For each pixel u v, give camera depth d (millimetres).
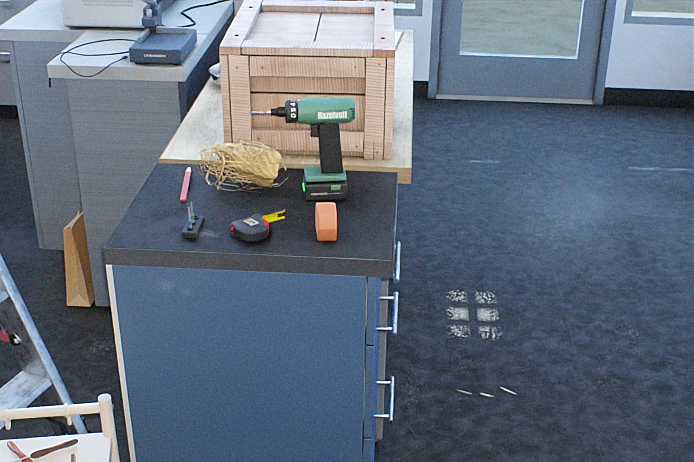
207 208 2003
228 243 1865
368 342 1905
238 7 3362
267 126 2234
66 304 3244
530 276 3449
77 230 3158
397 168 2205
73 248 3165
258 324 1901
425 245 3652
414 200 4007
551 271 3483
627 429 2682
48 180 3256
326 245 1862
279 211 1994
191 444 2061
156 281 1871
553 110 5007
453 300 3296
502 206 3965
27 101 3123
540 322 3176
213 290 1871
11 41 3032
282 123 2229
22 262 3500
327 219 1855
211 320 1905
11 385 2357
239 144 2071
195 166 2198
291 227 1929
